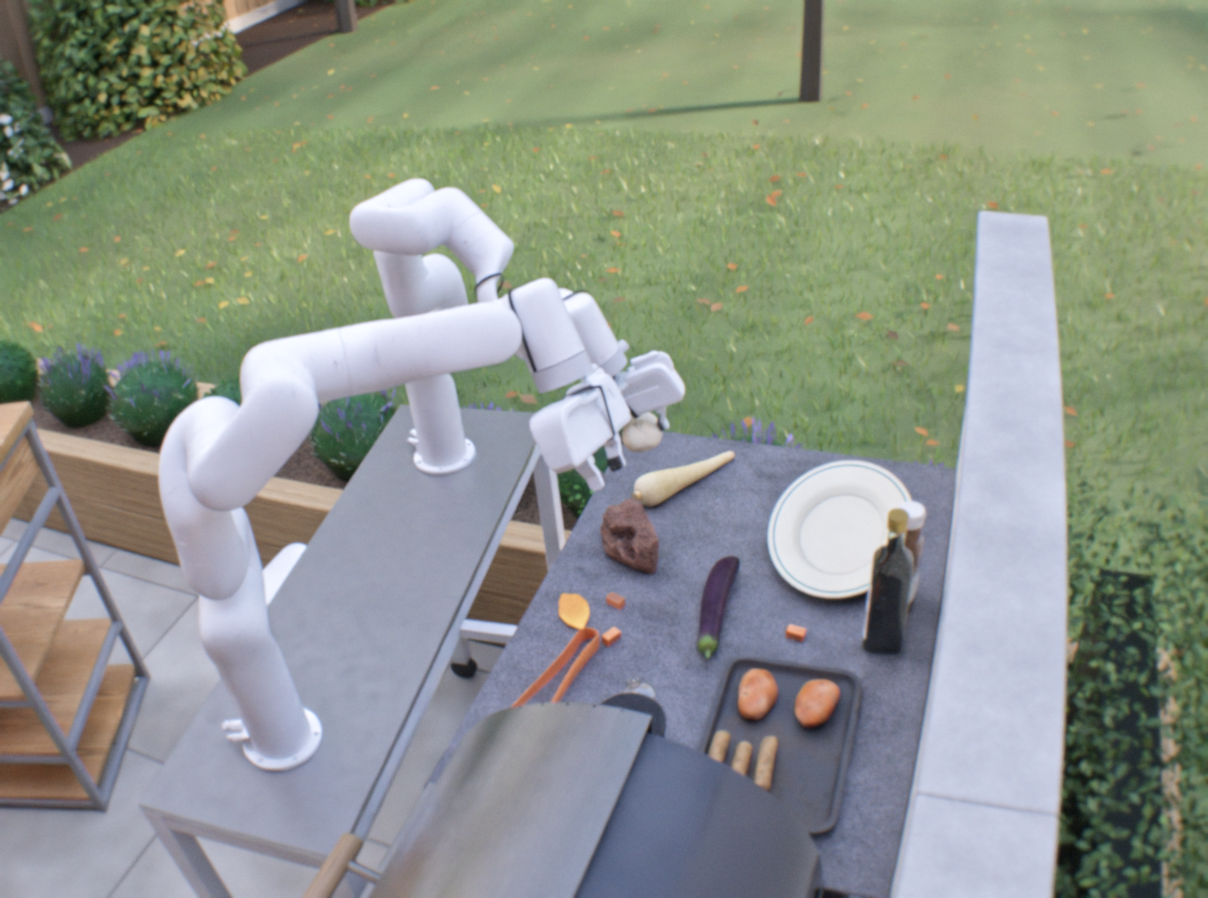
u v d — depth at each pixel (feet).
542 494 7.604
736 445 6.640
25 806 8.257
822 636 5.137
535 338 4.210
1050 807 2.385
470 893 3.144
